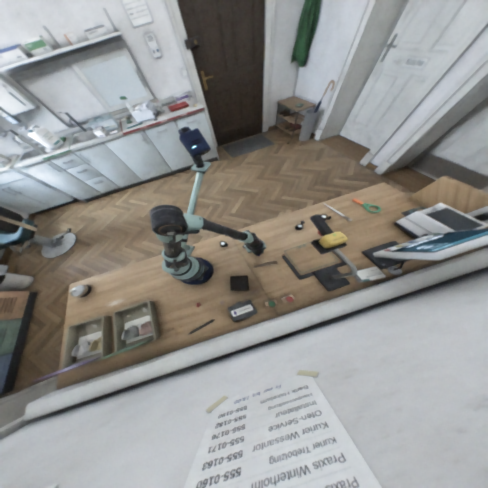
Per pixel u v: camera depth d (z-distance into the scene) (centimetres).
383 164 190.1
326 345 39.1
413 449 14.4
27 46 139.8
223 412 27.3
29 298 180.4
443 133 156.1
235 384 35.1
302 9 172.5
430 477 12.4
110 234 221.6
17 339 156.4
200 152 43.3
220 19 166.2
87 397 51.9
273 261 73.8
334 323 52.2
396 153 174.1
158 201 242.5
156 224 25.9
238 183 234.6
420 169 189.3
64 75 168.8
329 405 21.8
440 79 124.8
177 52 177.9
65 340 70.7
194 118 200.4
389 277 63.1
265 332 53.4
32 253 226.9
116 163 222.6
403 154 170.3
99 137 190.8
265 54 200.6
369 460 14.7
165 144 219.1
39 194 241.3
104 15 144.6
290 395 26.1
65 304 175.2
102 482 21.6
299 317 54.1
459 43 110.1
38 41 139.1
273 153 259.6
